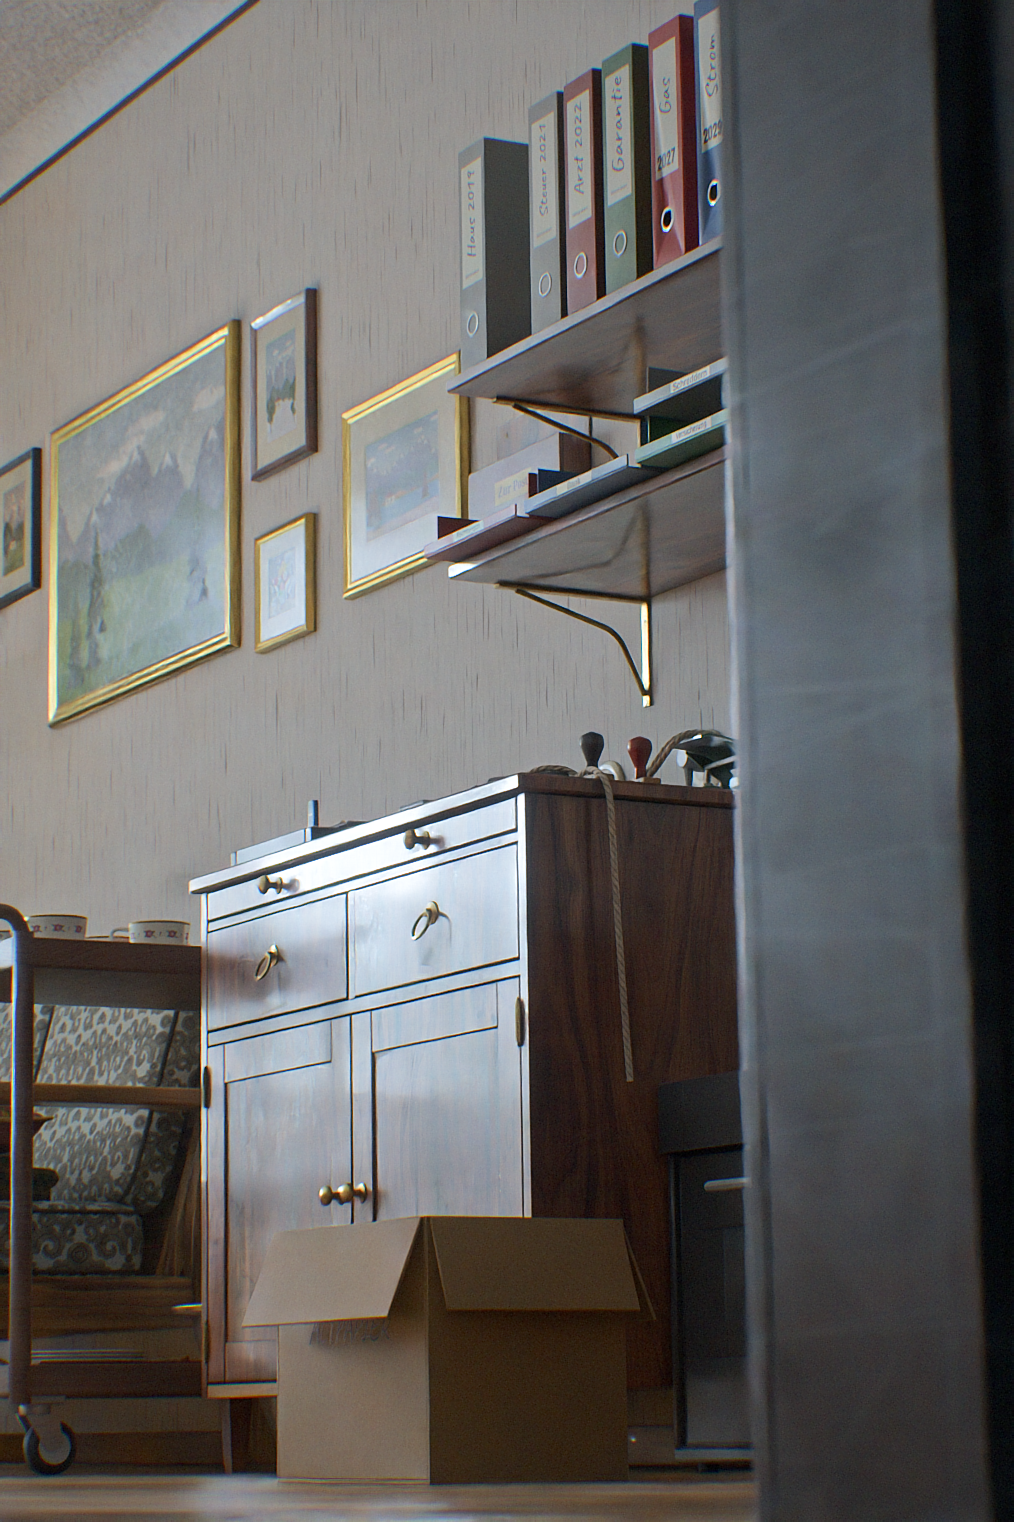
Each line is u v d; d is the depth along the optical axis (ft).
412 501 18.653
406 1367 12.284
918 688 3.438
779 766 3.636
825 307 3.624
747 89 3.781
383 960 15.193
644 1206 14.216
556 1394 12.401
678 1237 14.185
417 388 18.695
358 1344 12.577
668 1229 14.253
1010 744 3.306
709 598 16.170
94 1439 21.308
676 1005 14.437
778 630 3.655
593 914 14.317
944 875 3.313
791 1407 3.535
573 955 14.242
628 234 15.089
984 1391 3.207
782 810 3.625
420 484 18.589
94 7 21.595
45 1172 18.983
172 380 21.457
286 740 19.849
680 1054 14.410
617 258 15.153
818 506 3.609
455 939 14.658
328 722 19.414
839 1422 3.463
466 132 18.525
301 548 19.758
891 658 3.480
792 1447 3.528
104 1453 21.167
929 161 3.416
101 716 22.141
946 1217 3.273
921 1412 3.350
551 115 15.741
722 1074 13.891
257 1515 8.306
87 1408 21.557
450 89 18.715
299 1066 15.814
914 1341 3.368
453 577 16.140
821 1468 3.483
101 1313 18.616
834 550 3.578
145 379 21.778
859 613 3.532
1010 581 3.324
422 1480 12.137
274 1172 15.981
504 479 17.527
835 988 3.522
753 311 3.740
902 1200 3.400
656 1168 14.271
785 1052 3.589
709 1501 8.999
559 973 14.198
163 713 21.328
